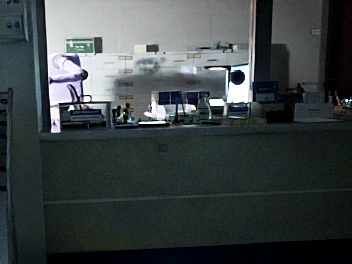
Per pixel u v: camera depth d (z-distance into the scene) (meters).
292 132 2.559
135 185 2.554
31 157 2.459
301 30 6.599
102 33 6.414
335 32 6.775
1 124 2.231
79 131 2.453
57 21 6.342
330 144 2.587
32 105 2.408
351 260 2.769
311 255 2.745
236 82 2.797
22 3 2.169
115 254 2.658
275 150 2.572
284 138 2.562
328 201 2.637
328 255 2.752
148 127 2.562
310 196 2.624
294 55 6.656
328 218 2.657
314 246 2.735
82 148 2.495
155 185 2.562
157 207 2.573
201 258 2.700
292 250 2.730
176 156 2.539
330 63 6.857
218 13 6.471
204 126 2.523
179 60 6.123
